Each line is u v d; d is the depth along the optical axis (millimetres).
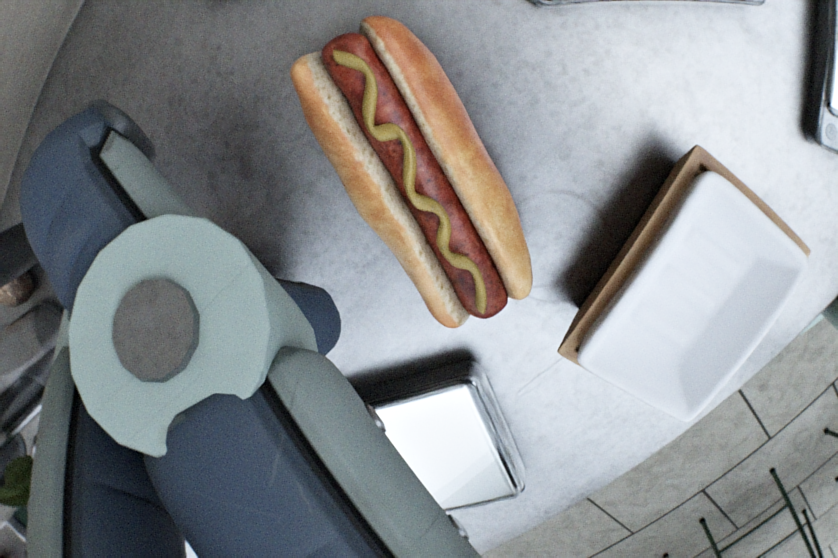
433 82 207
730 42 207
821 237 237
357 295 295
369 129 205
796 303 256
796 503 1450
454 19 228
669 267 236
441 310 239
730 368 227
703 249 228
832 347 1177
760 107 217
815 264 244
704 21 205
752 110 219
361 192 224
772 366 1234
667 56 218
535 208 261
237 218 286
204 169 277
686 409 242
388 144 212
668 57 218
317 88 206
